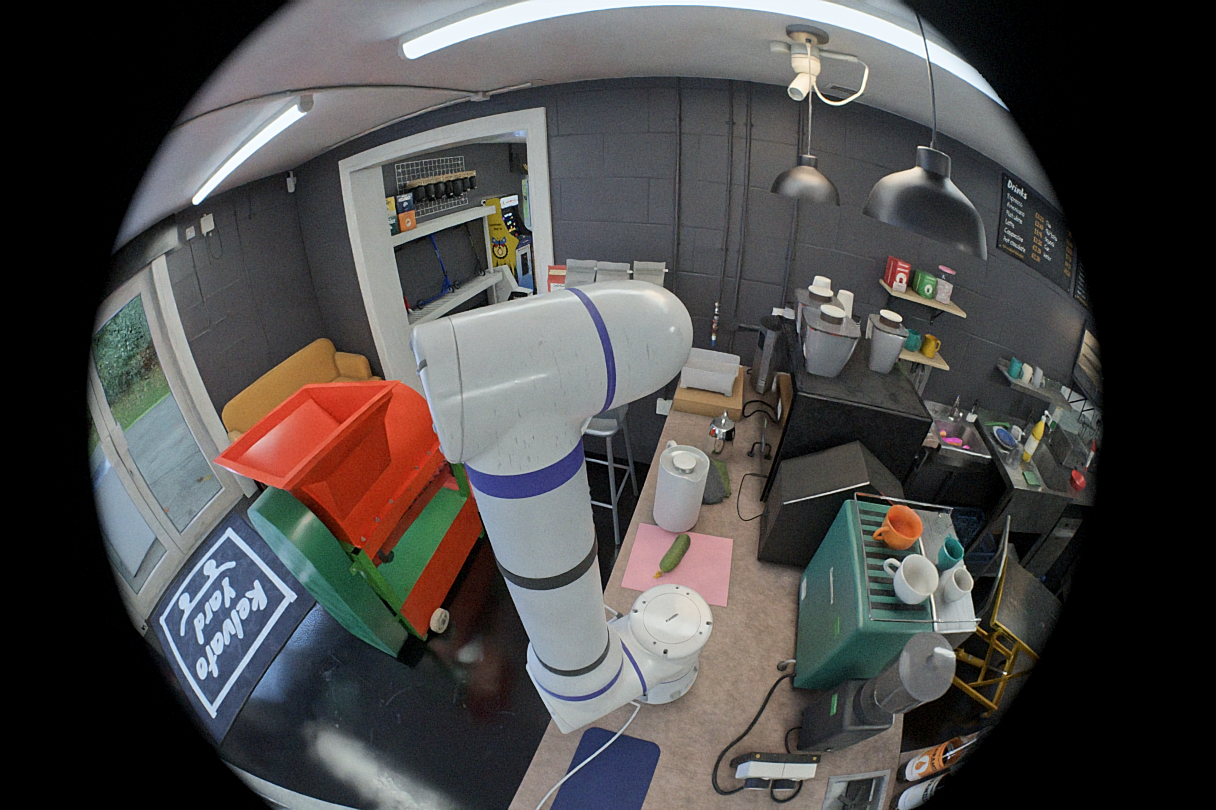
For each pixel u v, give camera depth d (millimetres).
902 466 949
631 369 331
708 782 563
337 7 316
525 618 446
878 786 430
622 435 2544
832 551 763
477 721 1344
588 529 403
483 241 5110
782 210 1507
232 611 1529
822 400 950
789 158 1360
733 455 1437
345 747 1097
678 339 350
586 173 1710
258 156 1255
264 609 1616
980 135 668
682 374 1806
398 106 1399
